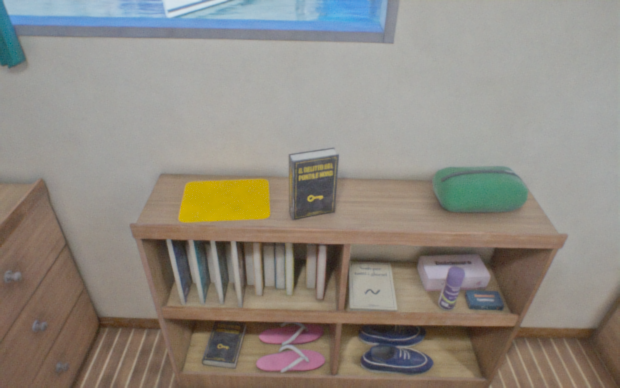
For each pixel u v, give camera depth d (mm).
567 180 1369
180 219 1185
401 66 1158
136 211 1465
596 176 1358
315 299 1436
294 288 1472
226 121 1262
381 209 1244
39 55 1150
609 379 1700
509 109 1227
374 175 1367
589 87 1185
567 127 1258
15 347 1259
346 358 1665
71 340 1568
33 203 1319
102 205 1451
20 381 1285
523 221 1215
